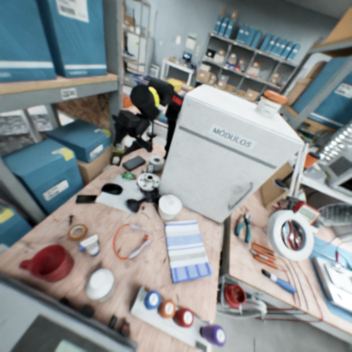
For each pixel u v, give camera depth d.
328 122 0.914
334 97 0.837
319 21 3.762
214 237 0.671
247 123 0.404
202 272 0.531
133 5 4.759
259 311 0.539
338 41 0.865
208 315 0.464
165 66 5.528
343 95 0.820
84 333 0.288
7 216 0.440
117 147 0.451
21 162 0.475
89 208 0.607
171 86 0.446
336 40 0.889
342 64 0.807
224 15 4.238
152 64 5.631
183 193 0.678
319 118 0.917
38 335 0.271
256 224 0.735
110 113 0.742
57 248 0.428
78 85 0.467
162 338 0.401
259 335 1.070
